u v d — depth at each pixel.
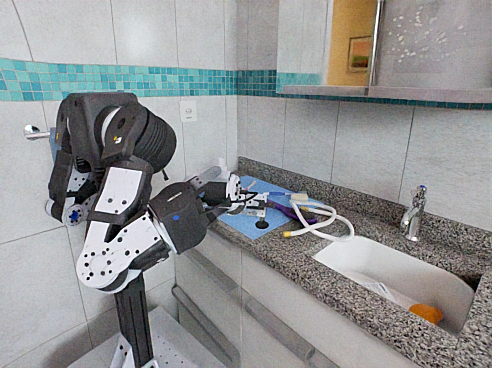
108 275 0.380
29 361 1.016
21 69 0.823
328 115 1.042
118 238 0.400
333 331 0.665
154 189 1.204
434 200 0.830
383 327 0.537
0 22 0.787
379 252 0.887
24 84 0.833
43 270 0.972
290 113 1.173
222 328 1.088
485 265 0.726
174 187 0.457
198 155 1.323
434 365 0.477
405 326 0.539
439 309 0.778
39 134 0.820
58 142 0.671
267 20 1.174
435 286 0.778
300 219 0.889
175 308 1.432
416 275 0.813
